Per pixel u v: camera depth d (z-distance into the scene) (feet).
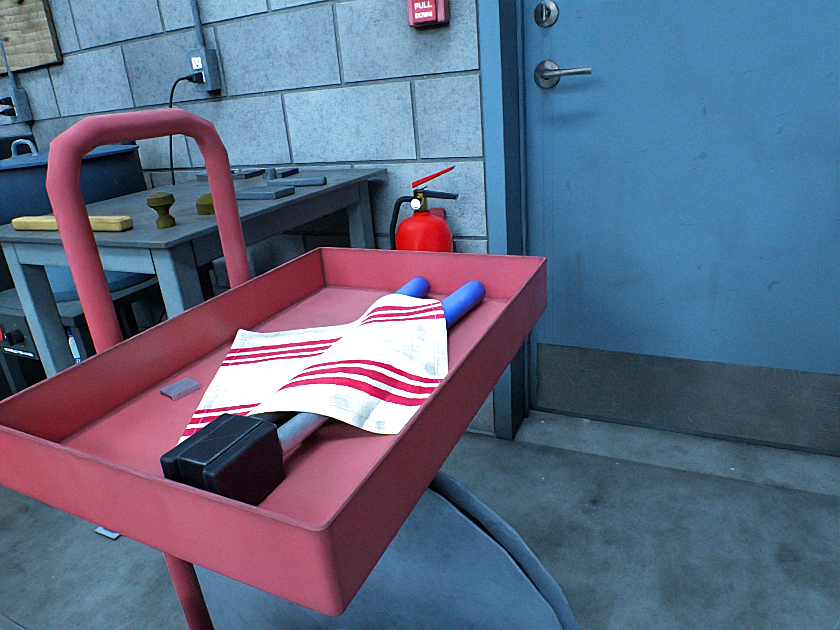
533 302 1.937
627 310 5.066
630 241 4.837
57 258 3.573
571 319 5.327
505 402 5.337
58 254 3.552
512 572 1.654
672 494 4.571
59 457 1.147
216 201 2.029
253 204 3.733
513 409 5.399
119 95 6.047
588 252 5.028
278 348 1.955
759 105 4.079
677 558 3.956
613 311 5.125
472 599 1.770
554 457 5.172
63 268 5.051
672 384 5.130
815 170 4.072
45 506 5.072
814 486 4.482
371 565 1.012
